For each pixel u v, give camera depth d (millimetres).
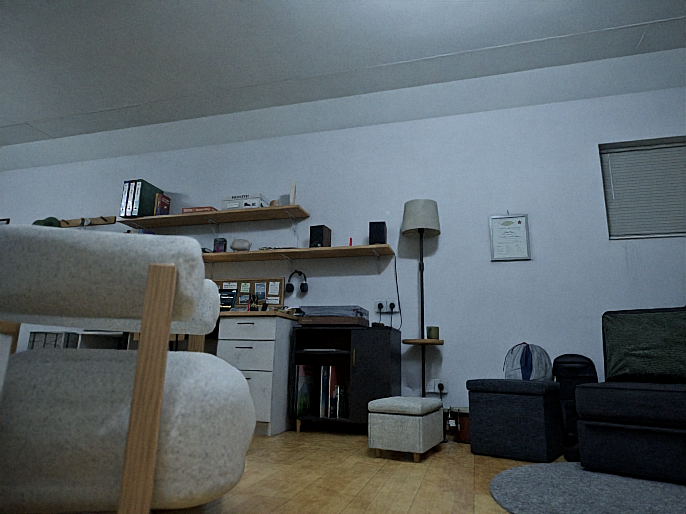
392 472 1853
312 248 3234
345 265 3395
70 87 3468
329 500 1458
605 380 2549
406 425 2077
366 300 3287
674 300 2750
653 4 2546
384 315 3225
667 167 3029
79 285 997
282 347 2884
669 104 3017
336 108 3574
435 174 3362
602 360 2783
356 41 2896
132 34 2882
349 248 3155
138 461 904
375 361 2743
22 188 4546
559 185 3095
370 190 3479
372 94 3450
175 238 1090
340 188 3554
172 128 3976
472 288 3099
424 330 3123
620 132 3063
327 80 3305
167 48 3005
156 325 968
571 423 2531
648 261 2838
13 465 894
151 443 917
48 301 1002
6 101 3682
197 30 2833
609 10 2596
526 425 2146
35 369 987
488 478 1793
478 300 3069
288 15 2692
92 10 2690
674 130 2971
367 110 3536
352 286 3341
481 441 2252
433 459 2126
